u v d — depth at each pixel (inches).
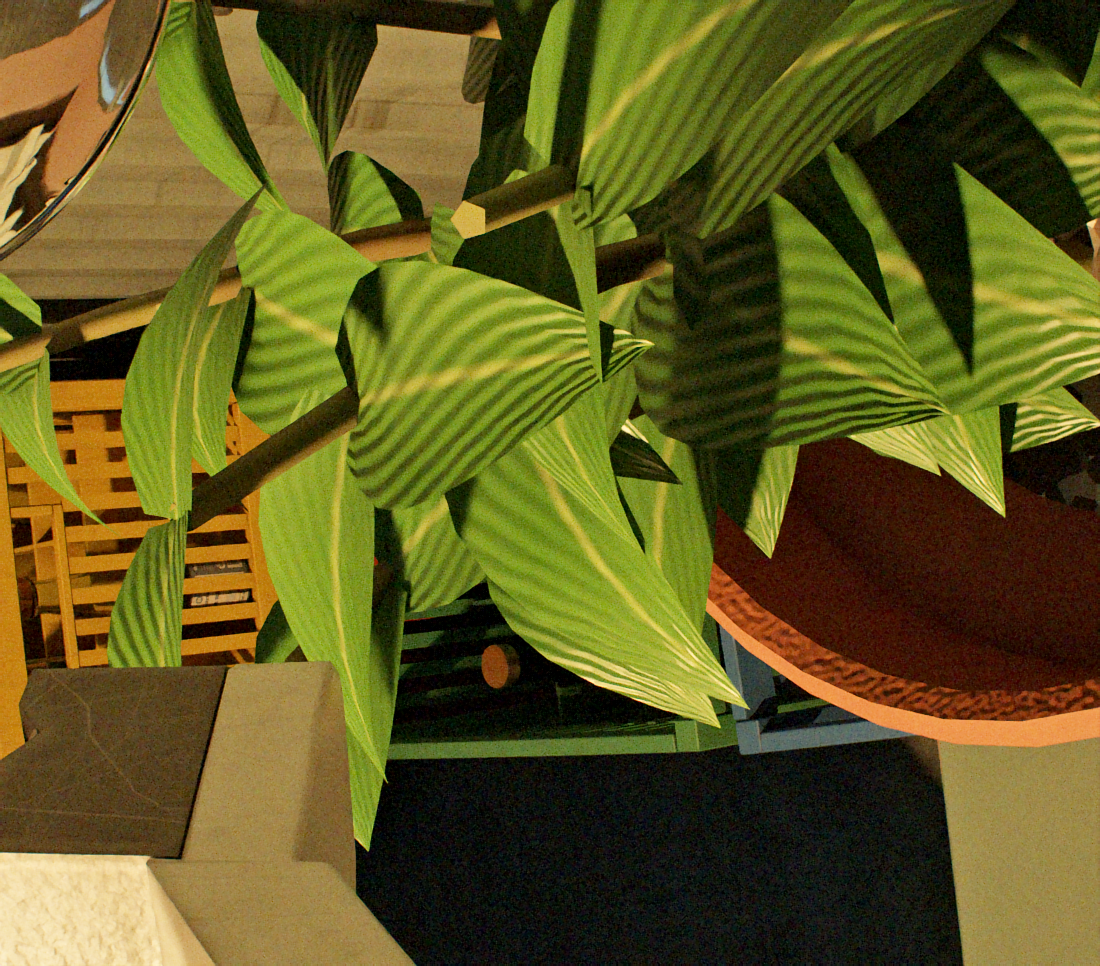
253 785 3.52
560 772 74.95
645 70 6.00
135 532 58.64
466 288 6.31
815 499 12.62
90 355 71.98
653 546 10.27
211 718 3.70
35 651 68.35
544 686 65.26
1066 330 7.65
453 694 63.09
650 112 5.95
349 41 10.39
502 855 77.94
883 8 6.25
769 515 10.50
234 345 9.00
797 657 11.22
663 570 10.26
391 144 49.33
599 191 6.08
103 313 8.96
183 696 3.77
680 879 70.23
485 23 10.40
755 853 67.32
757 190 6.37
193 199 50.70
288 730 3.66
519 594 7.52
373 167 9.63
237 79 41.97
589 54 6.12
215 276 6.17
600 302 8.49
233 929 3.17
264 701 3.74
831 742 44.85
